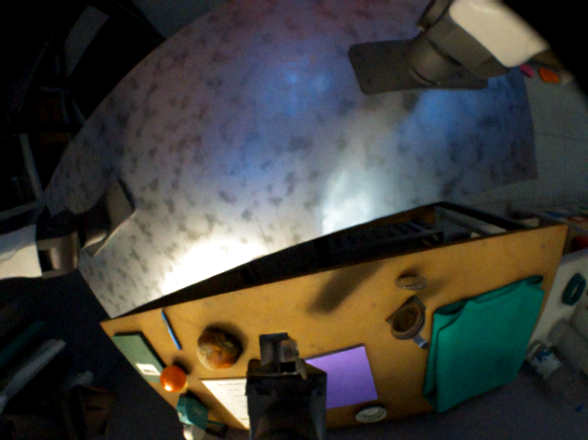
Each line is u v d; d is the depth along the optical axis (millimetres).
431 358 391
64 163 233
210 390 547
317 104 195
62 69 502
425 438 475
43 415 92
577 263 281
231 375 500
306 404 183
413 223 779
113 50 441
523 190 758
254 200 265
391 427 554
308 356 432
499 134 163
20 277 675
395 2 97
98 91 559
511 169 183
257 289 359
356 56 149
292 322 388
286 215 272
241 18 132
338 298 352
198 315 406
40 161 686
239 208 272
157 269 336
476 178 205
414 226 743
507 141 164
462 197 885
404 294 334
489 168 193
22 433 59
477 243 269
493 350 359
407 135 199
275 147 227
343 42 146
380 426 571
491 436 371
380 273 320
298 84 183
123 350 500
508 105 135
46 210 859
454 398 400
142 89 181
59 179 249
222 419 666
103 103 184
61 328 936
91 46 388
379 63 149
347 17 124
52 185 255
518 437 314
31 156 504
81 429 120
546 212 693
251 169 244
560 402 291
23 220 655
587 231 339
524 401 385
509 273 283
